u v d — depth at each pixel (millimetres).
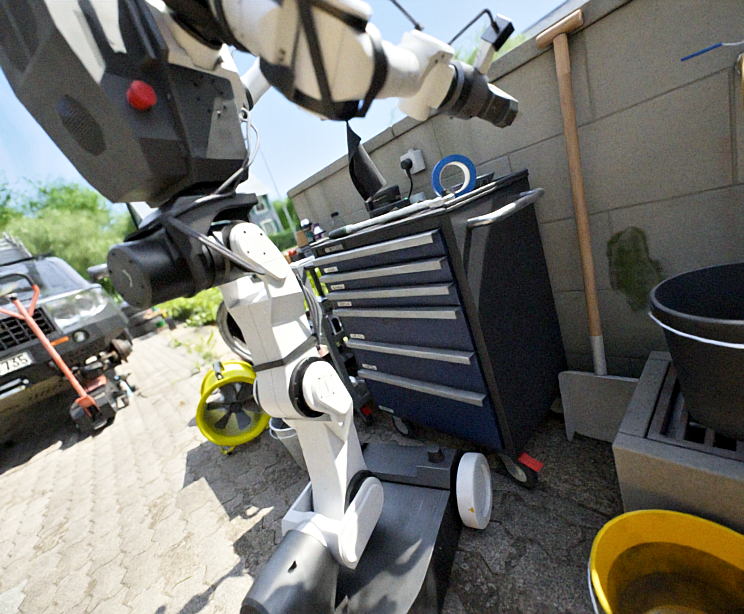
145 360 5262
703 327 556
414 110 626
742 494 557
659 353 888
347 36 392
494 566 881
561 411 1260
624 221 956
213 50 570
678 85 776
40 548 1648
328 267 1218
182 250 566
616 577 643
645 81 809
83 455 2543
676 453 624
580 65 878
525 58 944
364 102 461
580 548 853
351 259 1099
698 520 602
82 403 2847
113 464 2222
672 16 740
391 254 956
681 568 645
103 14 494
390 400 1322
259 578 684
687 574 642
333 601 716
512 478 1081
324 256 1205
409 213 936
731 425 605
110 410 2935
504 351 935
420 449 1103
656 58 781
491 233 898
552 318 1140
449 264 831
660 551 650
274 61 419
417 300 963
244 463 1712
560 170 1013
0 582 1515
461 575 889
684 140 806
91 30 477
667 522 632
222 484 1612
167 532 1433
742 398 566
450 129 1199
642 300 1010
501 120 683
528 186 1039
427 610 749
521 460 1007
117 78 495
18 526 1911
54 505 1989
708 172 802
